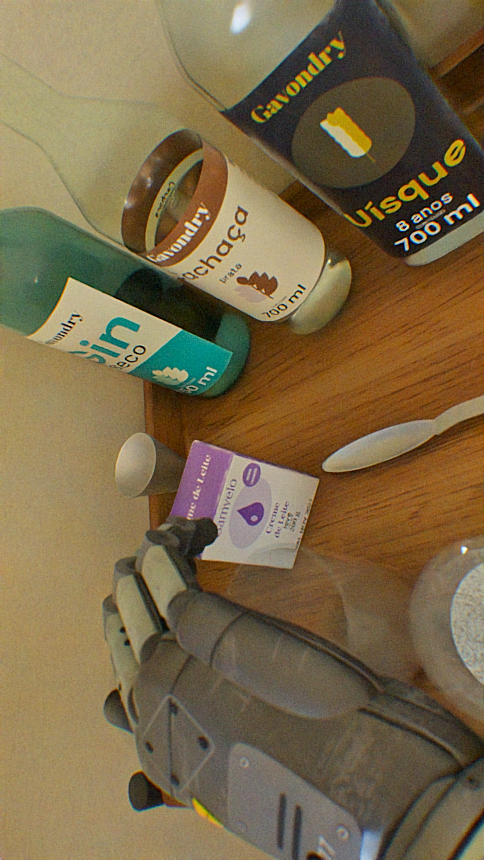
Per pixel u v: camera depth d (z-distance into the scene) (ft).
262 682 0.527
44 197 1.464
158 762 0.607
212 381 1.467
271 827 0.519
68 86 1.212
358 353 1.259
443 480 1.050
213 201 1.002
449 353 1.103
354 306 1.299
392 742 0.469
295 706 0.512
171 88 1.240
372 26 0.741
